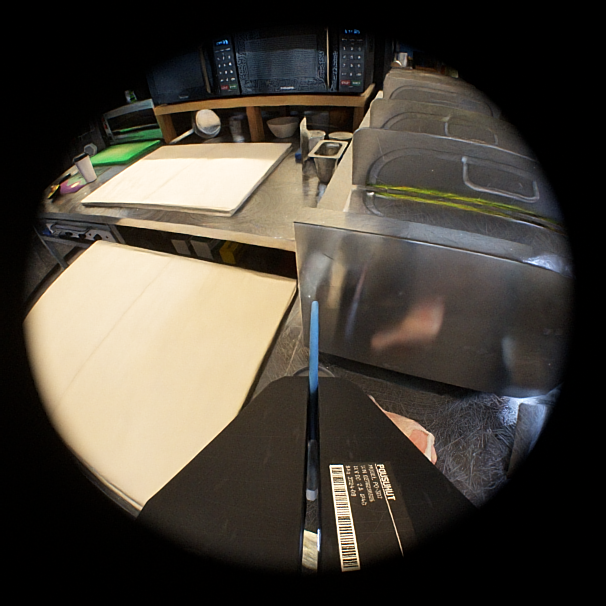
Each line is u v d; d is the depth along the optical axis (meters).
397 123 0.360
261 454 0.060
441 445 0.328
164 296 0.673
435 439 0.334
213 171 0.949
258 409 0.078
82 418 0.458
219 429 0.446
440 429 0.342
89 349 0.571
